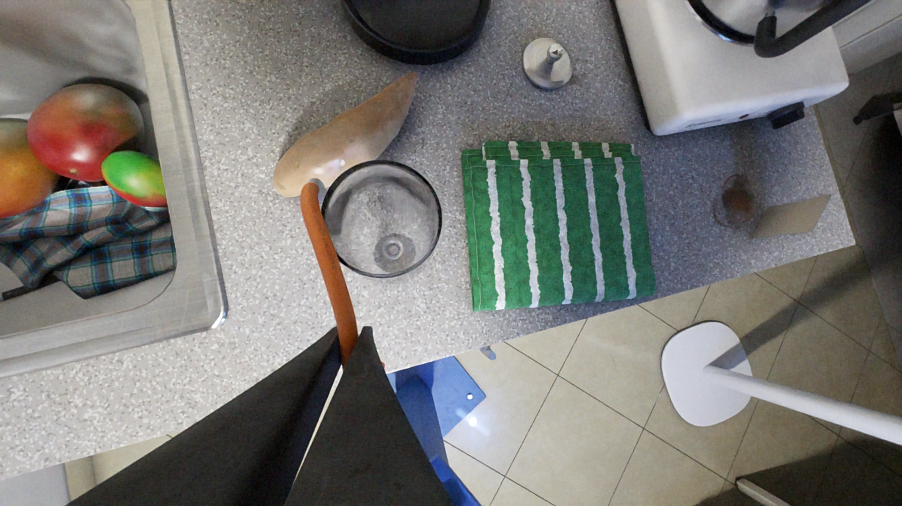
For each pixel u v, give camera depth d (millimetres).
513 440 1232
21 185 392
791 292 1466
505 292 341
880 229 1570
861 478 1425
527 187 355
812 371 1442
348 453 66
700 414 1328
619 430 1293
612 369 1313
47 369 292
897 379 1501
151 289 461
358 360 101
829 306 1487
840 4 244
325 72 353
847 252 1530
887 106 1486
